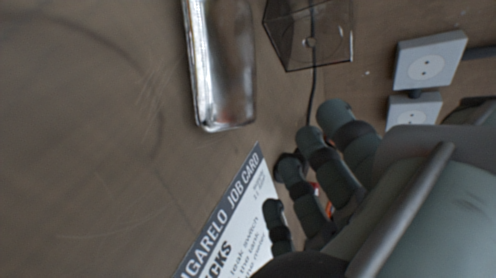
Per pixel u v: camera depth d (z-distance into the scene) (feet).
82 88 0.221
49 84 0.197
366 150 0.184
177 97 0.334
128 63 0.262
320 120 0.248
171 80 0.322
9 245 0.180
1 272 0.177
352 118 0.217
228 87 0.361
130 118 0.268
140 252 0.291
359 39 1.234
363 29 1.188
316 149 0.283
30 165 0.189
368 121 1.642
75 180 0.220
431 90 1.280
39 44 0.190
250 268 0.600
